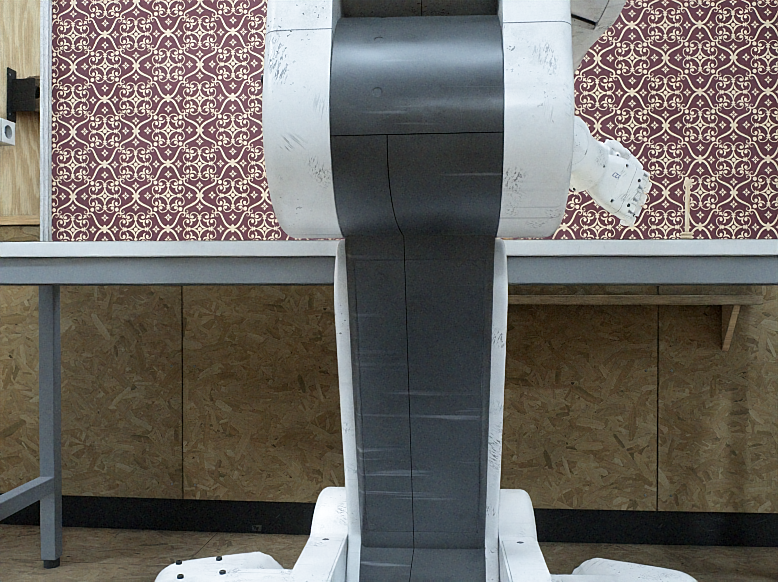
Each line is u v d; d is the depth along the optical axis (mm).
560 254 991
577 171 1058
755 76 1761
